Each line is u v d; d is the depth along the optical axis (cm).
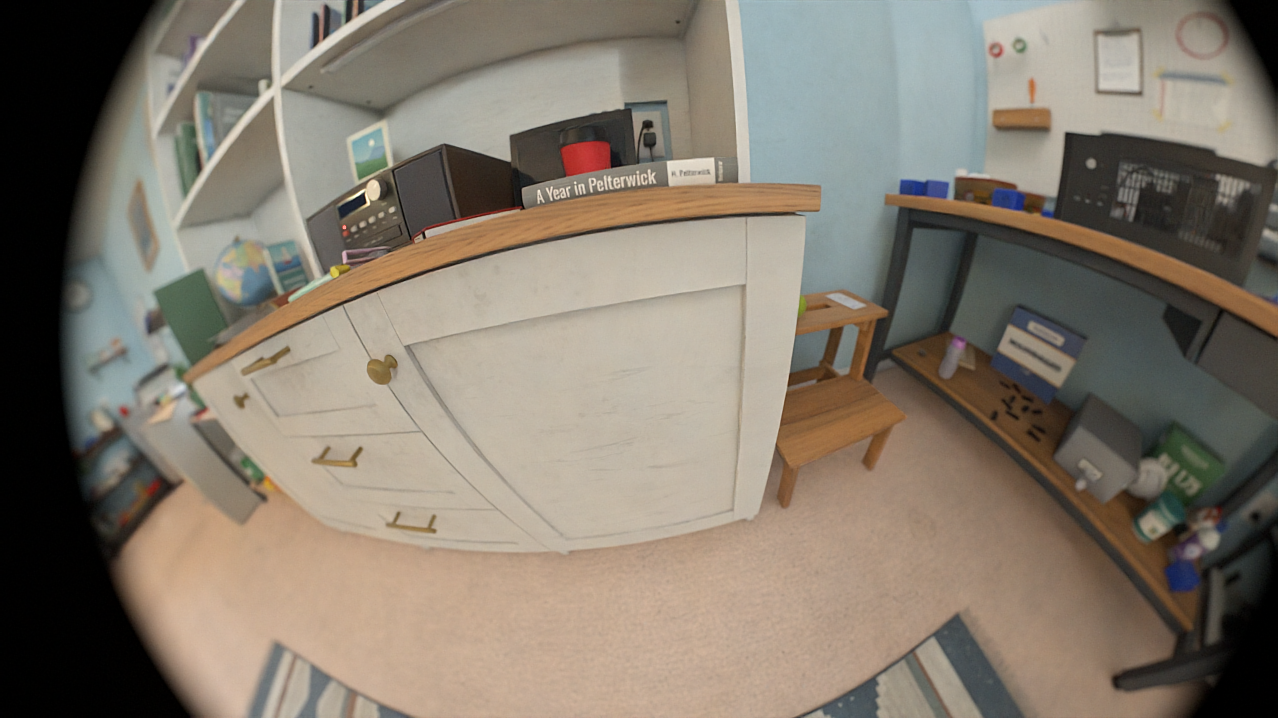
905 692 16.8
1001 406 54.8
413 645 21.5
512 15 22.1
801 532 57.1
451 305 20.2
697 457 39.9
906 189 62.2
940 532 45.7
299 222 16.4
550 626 37.2
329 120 16.3
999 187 41.8
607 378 29.0
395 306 18.4
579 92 42.0
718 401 34.6
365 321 17.7
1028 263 58.8
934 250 86.8
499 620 35.6
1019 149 47.2
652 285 24.3
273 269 19.8
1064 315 46.8
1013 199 34.2
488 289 20.7
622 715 21.5
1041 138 37.1
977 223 44.0
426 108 32.8
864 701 18.4
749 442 39.7
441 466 29.3
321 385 18.7
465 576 43.2
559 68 38.1
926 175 69.6
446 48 22.6
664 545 57.9
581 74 40.0
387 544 42.8
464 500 34.1
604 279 23.0
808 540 54.8
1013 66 32.7
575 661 30.9
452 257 17.3
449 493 32.9
